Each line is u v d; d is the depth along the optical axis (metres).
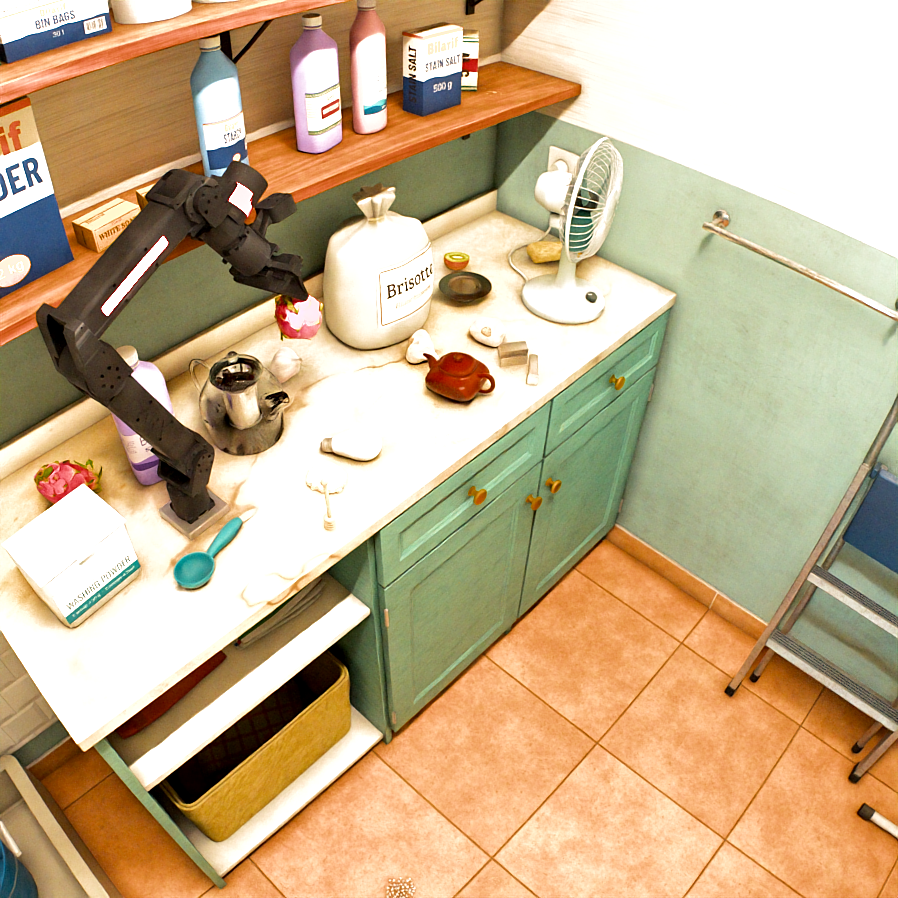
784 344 1.566
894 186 1.217
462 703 1.960
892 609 1.690
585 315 1.593
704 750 1.858
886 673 1.796
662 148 1.526
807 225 1.385
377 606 1.432
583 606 2.177
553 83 1.568
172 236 0.912
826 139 1.264
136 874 1.606
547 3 1.512
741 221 1.487
